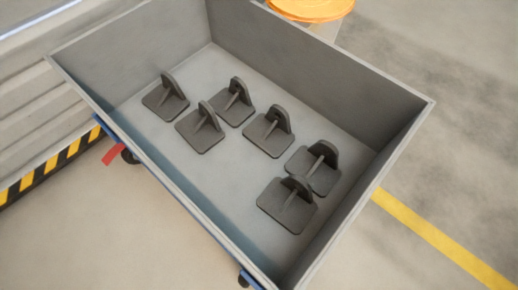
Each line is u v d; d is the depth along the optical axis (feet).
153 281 2.118
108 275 2.140
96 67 1.854
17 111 2.032
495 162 2.640
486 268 2.157
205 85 2.335
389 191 2.491
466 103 3.014
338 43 3.515
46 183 2.535
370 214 2.384
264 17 1.854
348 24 3.713
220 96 2.224
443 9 3.892
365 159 1.973
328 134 2.082
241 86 2.014
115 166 2.625
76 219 2.364
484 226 2.327
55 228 2.325
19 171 2.322
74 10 1.897
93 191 2.495
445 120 2.896
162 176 1.190
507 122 2.882
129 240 2.275
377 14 3.829
